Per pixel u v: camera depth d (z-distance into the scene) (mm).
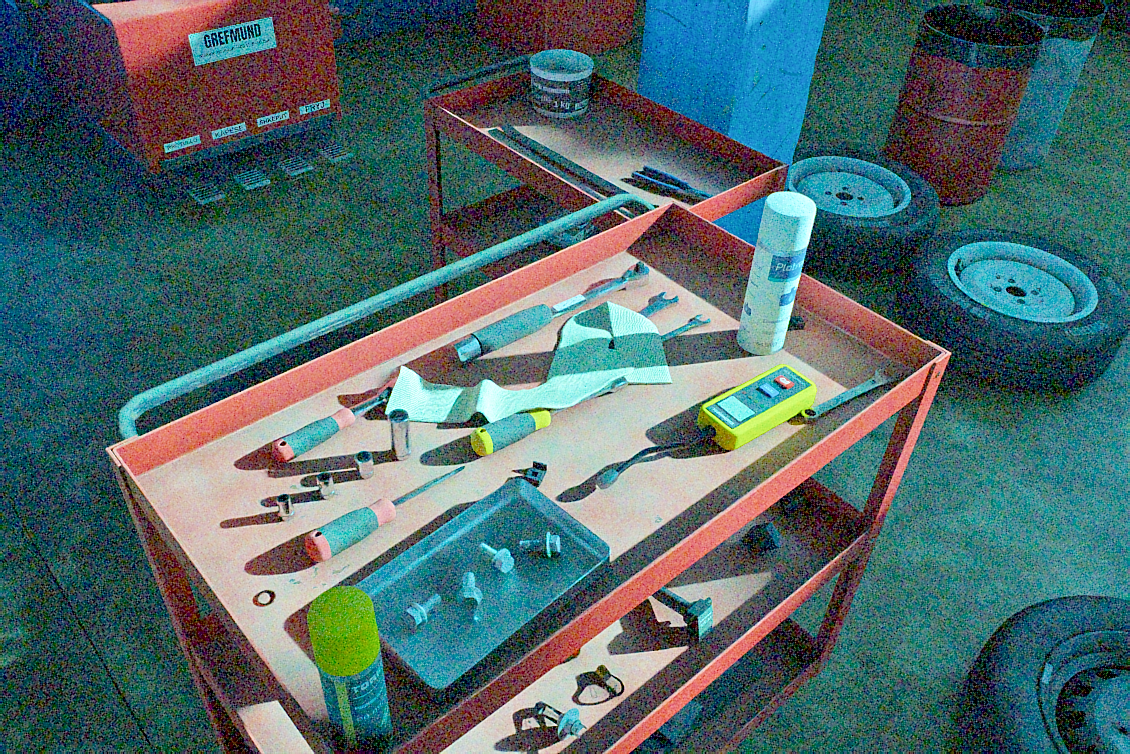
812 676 1803
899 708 1759
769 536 1418
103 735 1654
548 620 939
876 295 2799
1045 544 2083
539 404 1141
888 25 4573
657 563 938
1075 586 1998
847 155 3116
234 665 1261
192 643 1267
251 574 966
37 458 2150
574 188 1715
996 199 3282
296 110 3040
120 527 2008
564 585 969
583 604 955
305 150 3254
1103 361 2456
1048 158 3542
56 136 3336
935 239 2727
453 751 1182
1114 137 3705
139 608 1855
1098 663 1709
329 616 711
